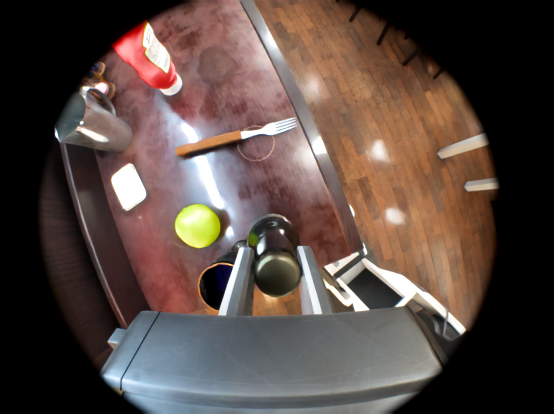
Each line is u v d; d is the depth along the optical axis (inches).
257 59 12.42
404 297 15.26
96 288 10.32
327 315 2.10
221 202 12.76
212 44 12.41
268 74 12.45
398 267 46.66
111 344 2.22
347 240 12.76
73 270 9.24
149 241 12.90
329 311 2.62
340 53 45.05
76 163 10.68
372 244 46.57
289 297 47.19
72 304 8.39
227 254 8.33
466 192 45.78
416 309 46.96
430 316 13.20
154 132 12.66
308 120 12.51
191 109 12.59
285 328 1.98
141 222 12.87
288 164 12.64
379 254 46.61
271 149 12.62
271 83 12.47
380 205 46.23
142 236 12.90
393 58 44.85
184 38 12.40
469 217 45.98
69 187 10.09
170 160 12.71
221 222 12.80
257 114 12.55
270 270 3.63
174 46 12.43
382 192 46.13
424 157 45.68
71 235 9.87
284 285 3.64
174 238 12.87
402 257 46.57
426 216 46.16
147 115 12.63
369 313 2.06
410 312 2.00
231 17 12.31
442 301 46.82
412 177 45.90
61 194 9.92
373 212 46.31
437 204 46.02
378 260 46.66
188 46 12.43
